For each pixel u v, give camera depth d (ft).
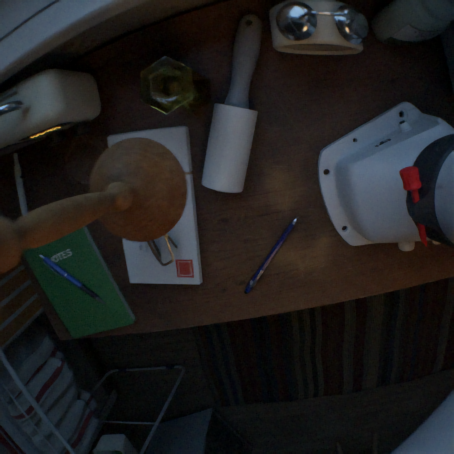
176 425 6.085
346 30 0.723
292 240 1.457
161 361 5.730
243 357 5.322
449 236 0.803
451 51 0.859
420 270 1.377
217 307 1.675
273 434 6.084
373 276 1.444
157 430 6.291
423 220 0.879
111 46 1.230
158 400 6.219
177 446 5.481
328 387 5.274
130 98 1.324
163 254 1.560
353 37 0.737
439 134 0.859
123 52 1.237
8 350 2.855
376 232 1.133
